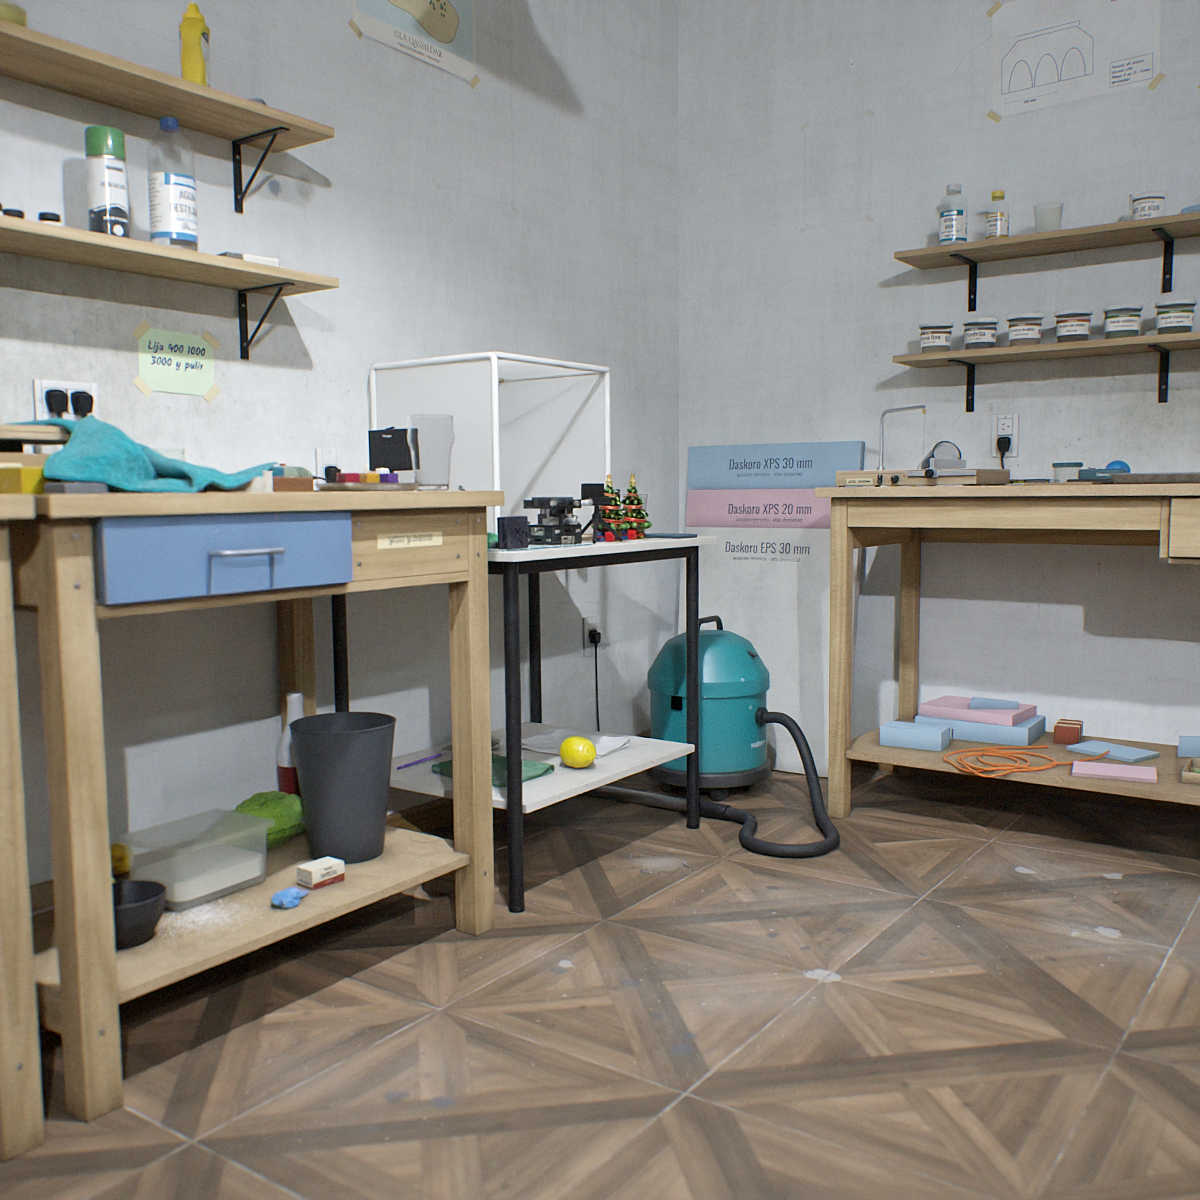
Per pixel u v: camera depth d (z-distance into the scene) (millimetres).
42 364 2077
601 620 3540
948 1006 1919
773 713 3169
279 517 1781
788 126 3535
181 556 1643
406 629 2858
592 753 2644
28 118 2034
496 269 3066
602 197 3437
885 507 2870
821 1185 1430
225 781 2443
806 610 3488
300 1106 1626
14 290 2029
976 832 2881
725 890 2484
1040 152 3122
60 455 1706
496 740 2908
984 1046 1780
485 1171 1466
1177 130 2928
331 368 2623
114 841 2239
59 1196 1423
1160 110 2947
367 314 2703
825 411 3545
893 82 3337
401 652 2848
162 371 2273
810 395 3569
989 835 2855
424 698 2922
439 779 2578
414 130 2797
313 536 1837
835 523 2949
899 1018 1877
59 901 1582
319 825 2174
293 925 1887
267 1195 1421
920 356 3143
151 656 2285
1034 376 3181
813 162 3499
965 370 3288
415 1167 1477
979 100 3202
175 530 1633
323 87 2564
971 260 3202
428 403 2591
